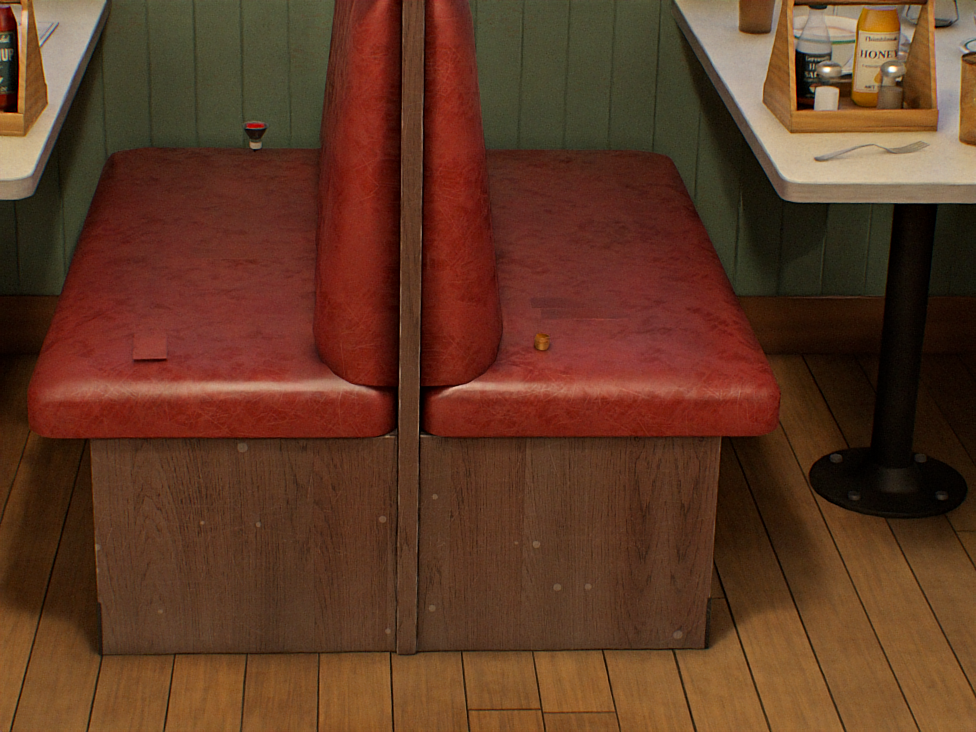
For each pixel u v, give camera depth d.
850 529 3.767
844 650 3.381
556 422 3.203
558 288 3.505
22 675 3.252
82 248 3.678
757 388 3.215
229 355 3.222
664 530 3.292
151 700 3.196
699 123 4.316
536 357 3.246
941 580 3.602
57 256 4.336
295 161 4.100
